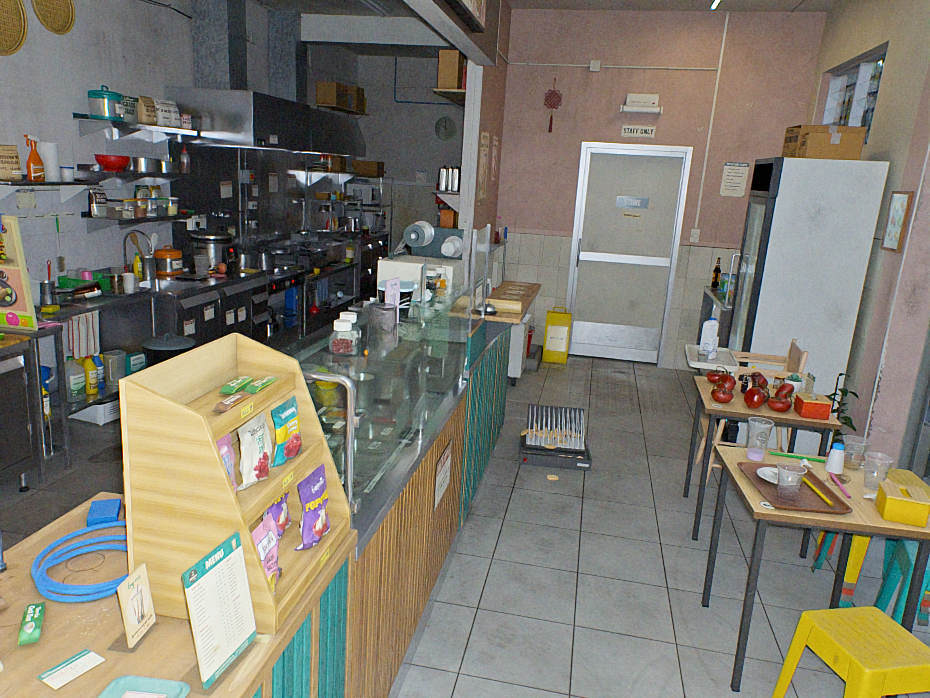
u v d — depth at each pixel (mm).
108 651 1286
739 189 6452
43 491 3753
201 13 5956
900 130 4214
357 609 1830
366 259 8921
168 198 5495
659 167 6656
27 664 1247
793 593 3239
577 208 6759
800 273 4431
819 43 6082
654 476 4395
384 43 7246
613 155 6711
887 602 3011
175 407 1276
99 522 1699
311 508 1609
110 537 1635
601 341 7131
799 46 6114
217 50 6000
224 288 5575
